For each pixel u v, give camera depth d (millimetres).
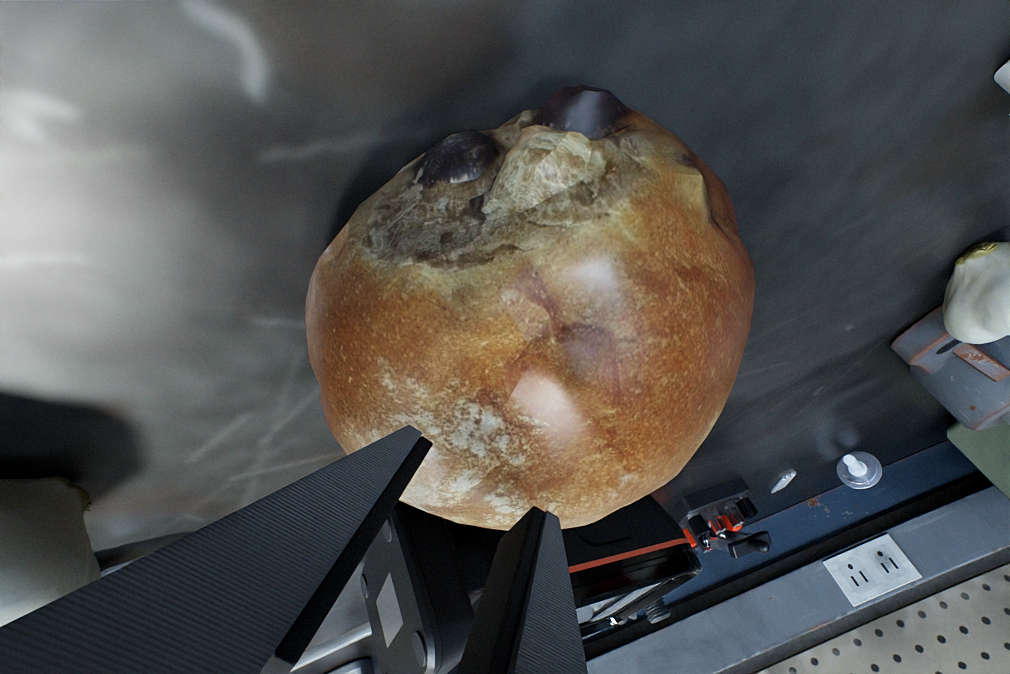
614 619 289
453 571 184
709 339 82
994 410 255
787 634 490
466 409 81
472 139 81
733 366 95
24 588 100
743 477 378
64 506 117
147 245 86
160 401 115
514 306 73
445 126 87
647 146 76
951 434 454
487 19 77
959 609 506
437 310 73
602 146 72
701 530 349
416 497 91
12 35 62
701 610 513
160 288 93
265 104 75
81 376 102
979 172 159
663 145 78
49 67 65
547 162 69
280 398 128
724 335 85
